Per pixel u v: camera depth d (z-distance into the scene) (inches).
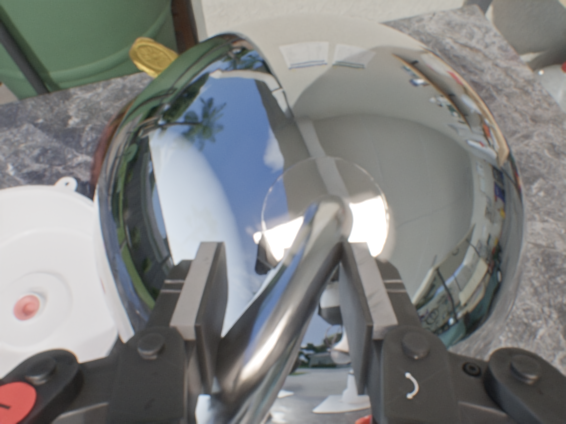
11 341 17.20
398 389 2.60
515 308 18.64
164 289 3.87
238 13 32.64
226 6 31.77
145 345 2.87
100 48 35.60
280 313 3.93
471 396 2.77
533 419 2.42
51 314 17.79
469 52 26.54
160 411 2.45
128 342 2.97
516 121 23.87
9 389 2.56
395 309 3.61
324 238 4.37
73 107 23.72
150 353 2.82
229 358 3.82
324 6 34.40
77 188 21.17
